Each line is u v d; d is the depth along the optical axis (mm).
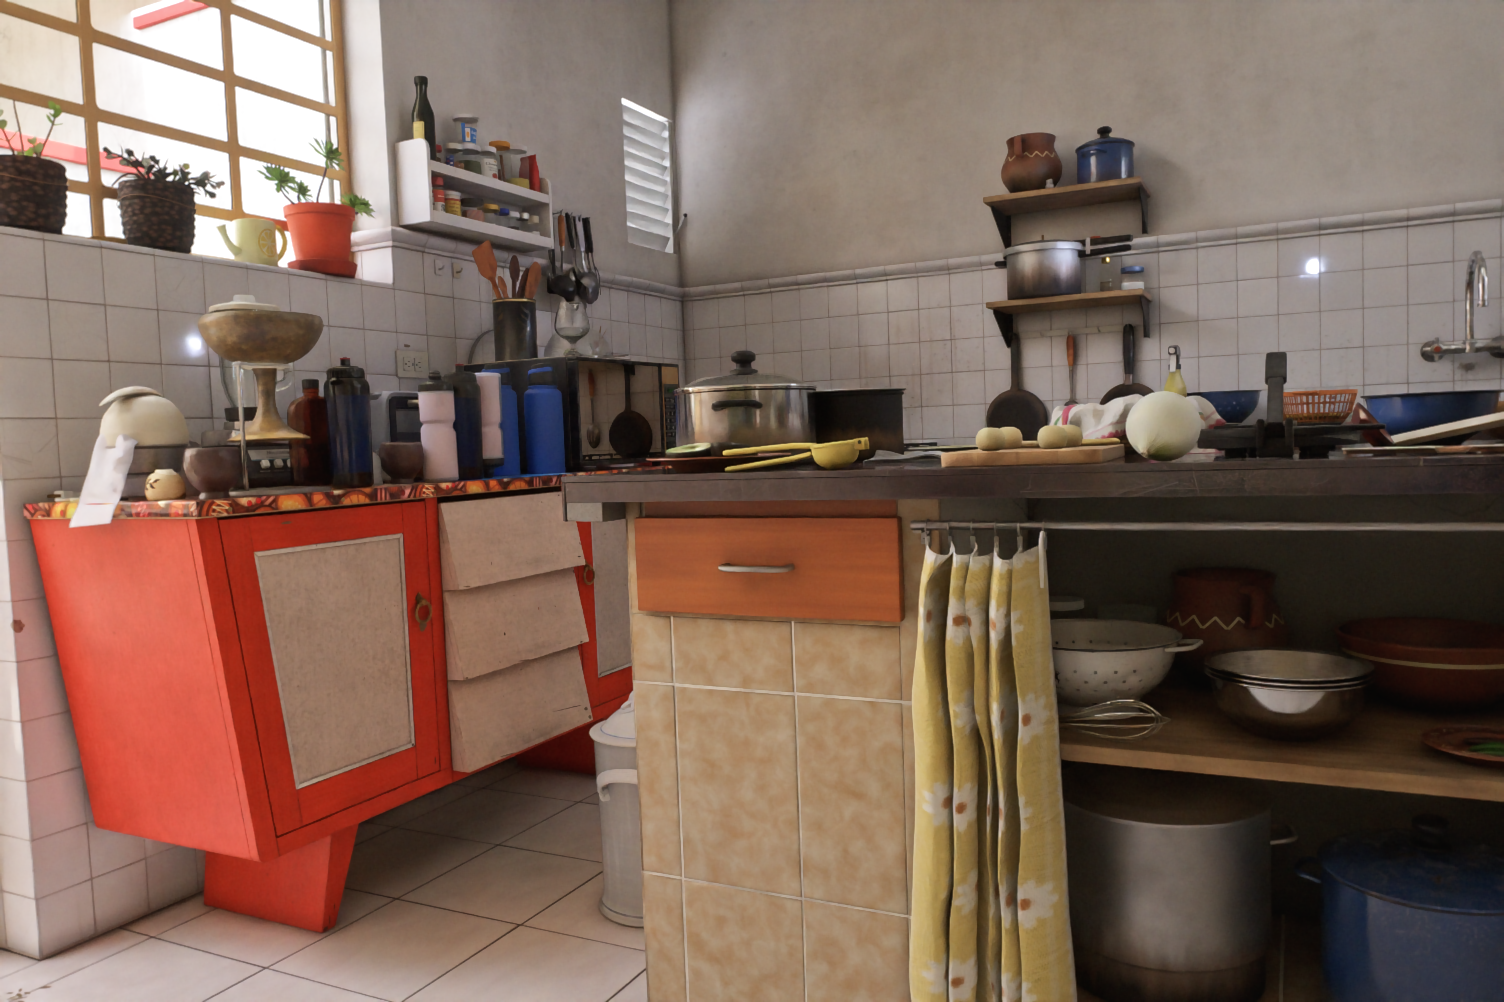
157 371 2203
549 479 2559
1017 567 1301
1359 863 1379
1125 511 1839
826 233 3829
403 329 2814
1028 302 3290
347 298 2648
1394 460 1148
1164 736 1410
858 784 1518
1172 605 1679
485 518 2352
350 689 2044
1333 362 3147
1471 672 1400
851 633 1506
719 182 4003
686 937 1666
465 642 2272
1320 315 3154
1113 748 1368
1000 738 1342
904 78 3665
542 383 2637
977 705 1347
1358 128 3084
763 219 3934
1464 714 1457
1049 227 3487
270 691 1878
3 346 1938
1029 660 1324
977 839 1412
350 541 2042
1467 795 1199
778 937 1592
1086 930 1528
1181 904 1447
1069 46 3420
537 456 2637
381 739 2112
